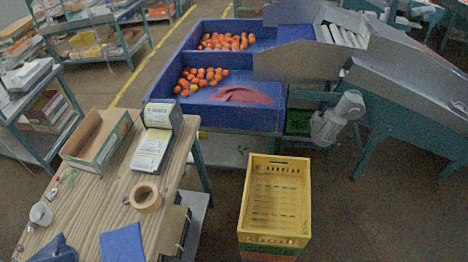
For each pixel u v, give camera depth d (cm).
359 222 149.5
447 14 281.2
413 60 99.1
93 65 335.5
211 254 144.5
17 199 175.2
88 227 73.4
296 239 92.7
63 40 447.9
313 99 122.1
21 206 170.1
